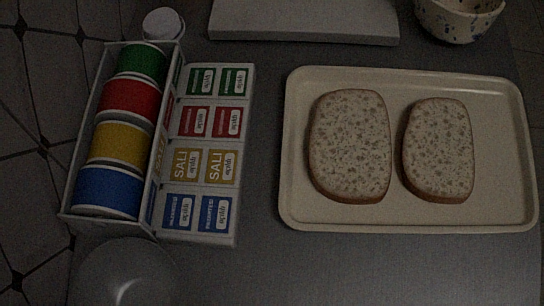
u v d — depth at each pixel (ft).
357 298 1.256
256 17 1.597
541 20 5.208
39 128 1.169
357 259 1.302
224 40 1.654
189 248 1.349
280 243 1.338
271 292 1.281
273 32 1.575
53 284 1.243
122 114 1.307
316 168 1.360
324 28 1.556
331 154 1.373
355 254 1.308
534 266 1.234
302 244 1.332
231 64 1.527
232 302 1.276
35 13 1.071
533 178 1.292
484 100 1.467
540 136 4.515
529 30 5.134
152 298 1.280
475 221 1.301
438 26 1.459
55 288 1.253
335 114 1.426
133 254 1.265
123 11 1.666
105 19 1.521
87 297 1.203
